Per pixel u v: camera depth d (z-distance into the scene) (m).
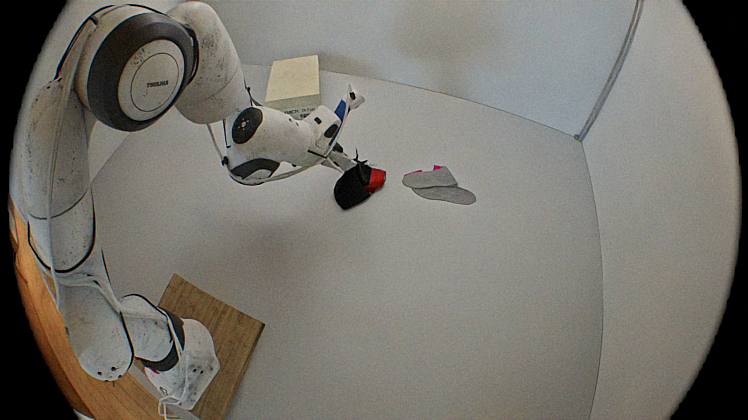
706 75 0.206
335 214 0.754
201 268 0.646
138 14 0.135
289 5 0.944
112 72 0.126
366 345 0.566
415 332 0.584
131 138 0.947
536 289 0.635
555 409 0.450
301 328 0.581
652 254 0.443
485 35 0.836
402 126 0.958
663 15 0.329
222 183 0.805
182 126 0.971
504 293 0.633
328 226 0.733
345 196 0.755
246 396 0.478
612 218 0.669
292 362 0.535
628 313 0.469
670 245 0.380
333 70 1.158
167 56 0.162
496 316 0.601
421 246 0.706
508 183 0.830
